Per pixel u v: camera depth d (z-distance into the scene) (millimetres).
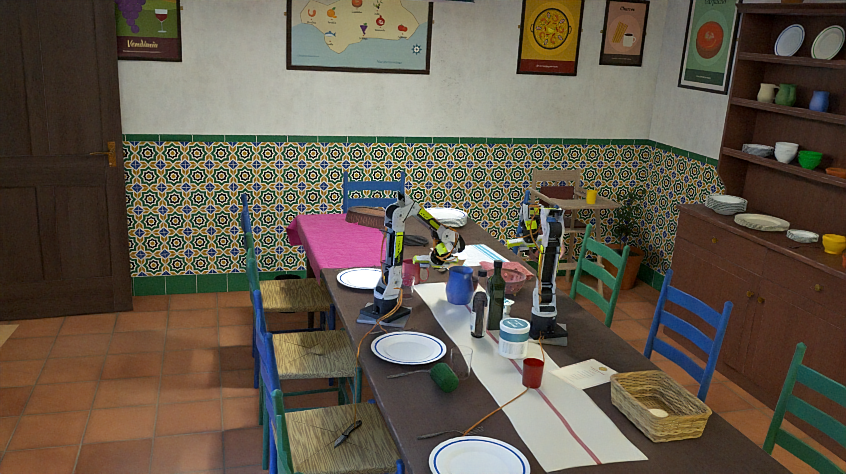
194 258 4889
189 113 4624
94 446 3178
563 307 3016
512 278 3295
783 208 4242
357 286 3076
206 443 3249
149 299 4810
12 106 4058
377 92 4914
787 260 3659
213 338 4293
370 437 2549
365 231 3926
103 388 3663
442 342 2576
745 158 4244
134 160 4606
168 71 4519
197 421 3418
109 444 3199
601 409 2218
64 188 4274
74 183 4273
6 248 4254
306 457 2412
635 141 5542
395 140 5025
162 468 3054
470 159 5226
